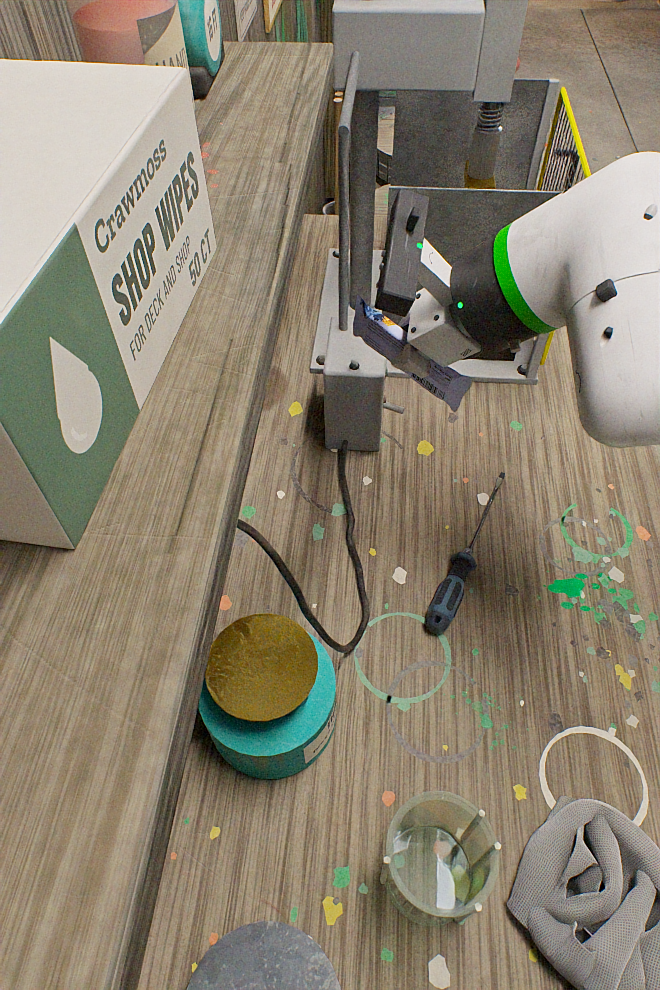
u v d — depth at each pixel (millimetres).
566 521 886
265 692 613
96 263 236
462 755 704
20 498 224
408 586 830
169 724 207
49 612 231
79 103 274
